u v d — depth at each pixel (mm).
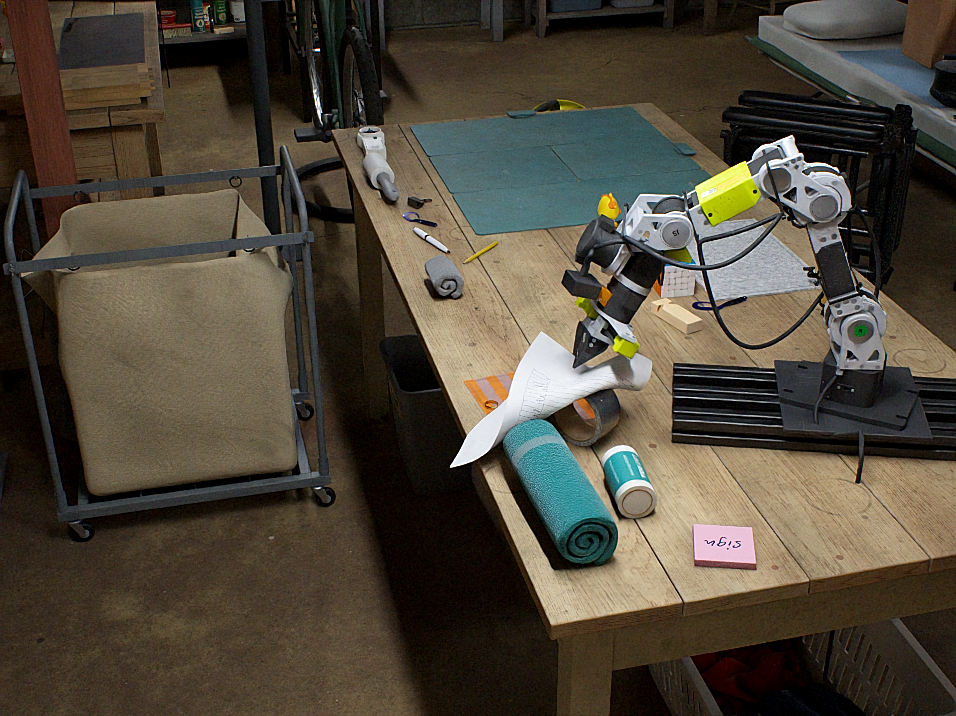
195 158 5359
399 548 2961
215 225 3145
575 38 7028
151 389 2854
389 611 2763
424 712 2493
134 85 3291
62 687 2563
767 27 5286
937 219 4681
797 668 2507
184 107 5994
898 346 2084
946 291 4141
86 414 2851
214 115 5878
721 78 6315
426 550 2953
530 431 1714
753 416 1819
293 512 3093
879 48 4972
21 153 3314
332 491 3097
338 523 3051
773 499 1705
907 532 1640
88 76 3355
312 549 2961
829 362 1807
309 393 3426
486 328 2157
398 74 6437
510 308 2224
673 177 2774
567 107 4609
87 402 2837
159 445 2935
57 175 3104
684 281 2244
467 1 7233
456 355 2074
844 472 1760
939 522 1654
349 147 2985
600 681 1606
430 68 6527
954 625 2697
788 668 2508
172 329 2801
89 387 2820
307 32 4865
